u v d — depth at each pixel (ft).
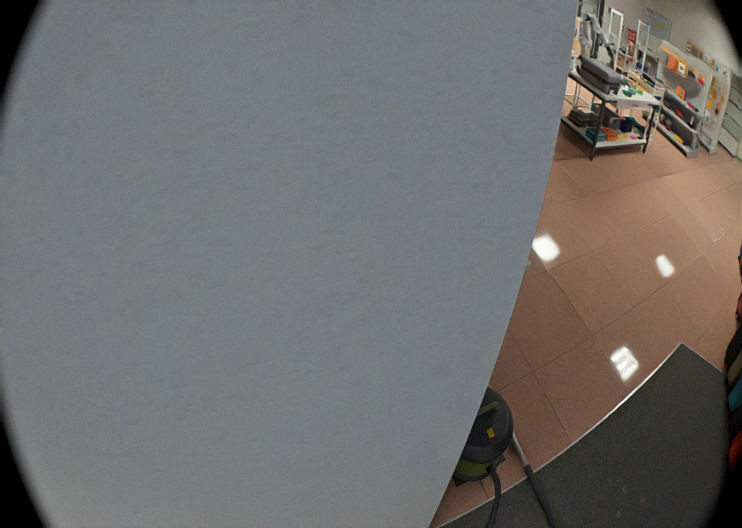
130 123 0.850
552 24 1.139
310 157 1.146
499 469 5.607
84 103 0.743
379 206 1.344
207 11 0.786
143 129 0.879
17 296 0.890
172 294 1.217
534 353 7.159
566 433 5.911
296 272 1.373
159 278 1.161
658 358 6.745
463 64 1.138
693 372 6.295
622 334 7.319
